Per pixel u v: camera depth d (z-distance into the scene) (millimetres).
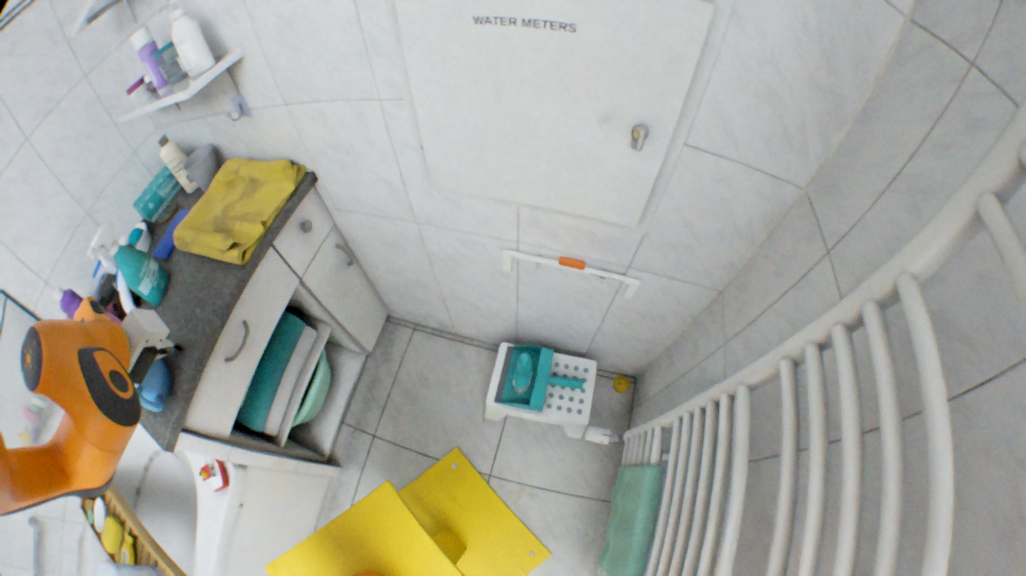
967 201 87
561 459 1121
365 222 834
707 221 551
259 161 640
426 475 1072
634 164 485
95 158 417
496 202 657
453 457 1108
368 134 573
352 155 630
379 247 926
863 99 254
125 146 516
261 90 497
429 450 1128
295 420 889
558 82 403
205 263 559
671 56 326
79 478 118
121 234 586
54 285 345
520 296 959
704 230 571
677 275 702
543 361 1031
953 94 106
